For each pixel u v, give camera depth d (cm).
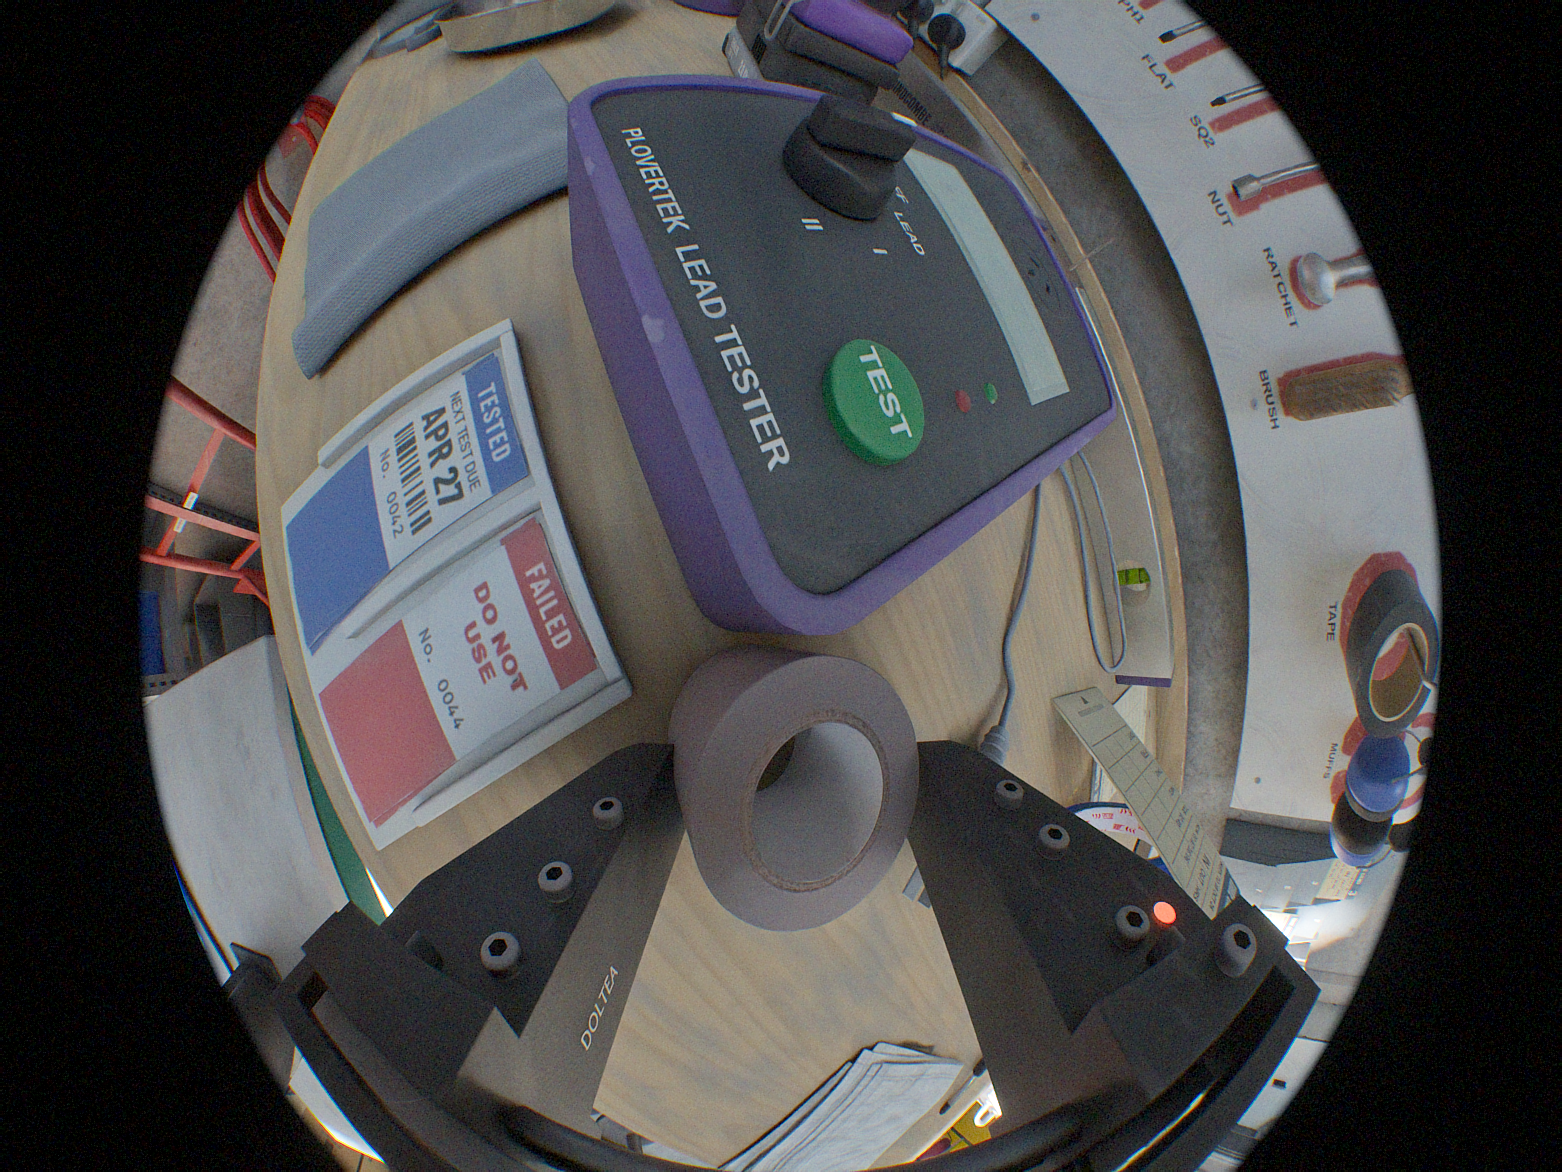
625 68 9.2
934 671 15.2
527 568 8.8
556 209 9.0
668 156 5.3
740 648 10.9
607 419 10.2
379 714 6.6
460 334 7.9
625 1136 72.4
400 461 6.9
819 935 12.7
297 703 5.0
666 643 10.9
